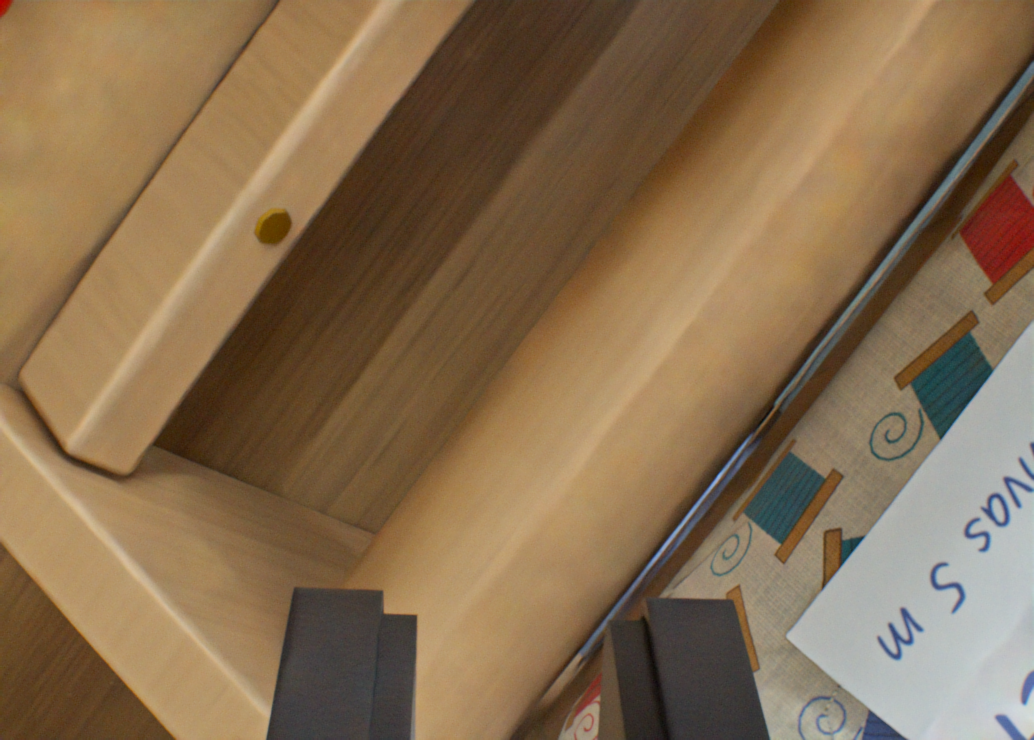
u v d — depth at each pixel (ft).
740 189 1.028
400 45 1.141
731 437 1.070
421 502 1.092
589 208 1.452
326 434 1.426
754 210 1.025
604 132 1.417
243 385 1.354
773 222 1.024
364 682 0.319
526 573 1.058
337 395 1.411
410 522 1.090
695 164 1.047
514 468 1.057
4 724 1.401
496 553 1.058
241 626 1.135
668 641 0.337
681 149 1.064
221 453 1.377
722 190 1.031
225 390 1.347
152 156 1.205
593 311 1.056
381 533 1.116
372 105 1.155
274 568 1.271
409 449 1.485
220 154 1.169
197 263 1.151
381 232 1.349
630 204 1.081
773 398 1.079
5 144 1.138
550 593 1.063
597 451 1.046
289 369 1.371
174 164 1.194
